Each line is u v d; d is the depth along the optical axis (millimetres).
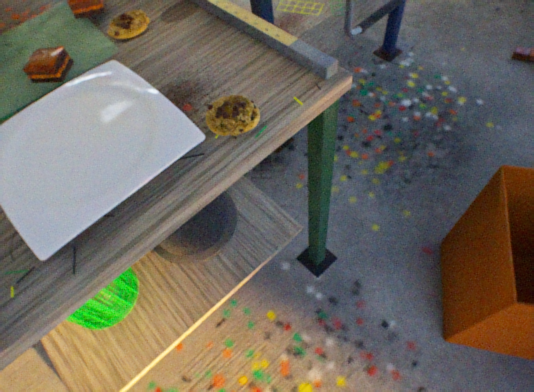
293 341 1112
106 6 721
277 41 571
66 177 487
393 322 1106
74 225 444
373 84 1622
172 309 983
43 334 419
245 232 1076
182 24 659
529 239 1074
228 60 592
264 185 1415
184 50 619
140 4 710
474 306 870
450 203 1285
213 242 1032
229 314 1177
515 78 1545
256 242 1056
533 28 1687
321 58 537
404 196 1320
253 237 1065
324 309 1150
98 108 550
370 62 1696
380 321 1112
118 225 455
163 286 1019
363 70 1674
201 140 498
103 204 454
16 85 622
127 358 930
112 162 491
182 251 1015
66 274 429
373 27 1822
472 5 1822
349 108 1566
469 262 930
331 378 1048
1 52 679
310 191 853
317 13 1542
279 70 566
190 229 916
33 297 419
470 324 881
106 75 584
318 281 1198
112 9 713
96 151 505
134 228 451
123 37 650
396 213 1290
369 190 1350
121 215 463
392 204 1310
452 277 1040
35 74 604
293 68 565
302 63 560
